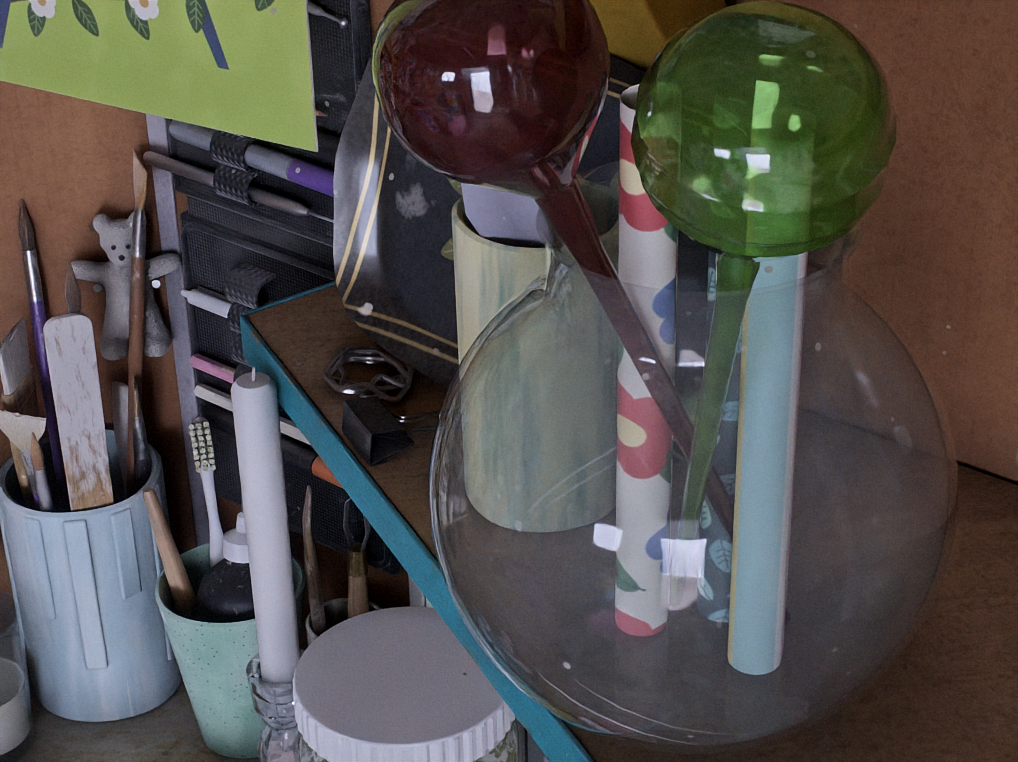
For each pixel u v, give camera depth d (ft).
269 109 2.364
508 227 2.513
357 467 2.861
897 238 2.760
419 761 2.954
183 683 4.061
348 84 3.272
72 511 3.720
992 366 2.749
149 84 2.444
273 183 3.492
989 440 2.803
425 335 3.080
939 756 2.309
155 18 2.390
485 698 3.022
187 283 3.756
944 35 2.585
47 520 3.711
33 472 3.717
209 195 3.616
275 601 3.280
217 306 3.690
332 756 2.986
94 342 3.898
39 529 3.720
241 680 3.716
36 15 2.488
